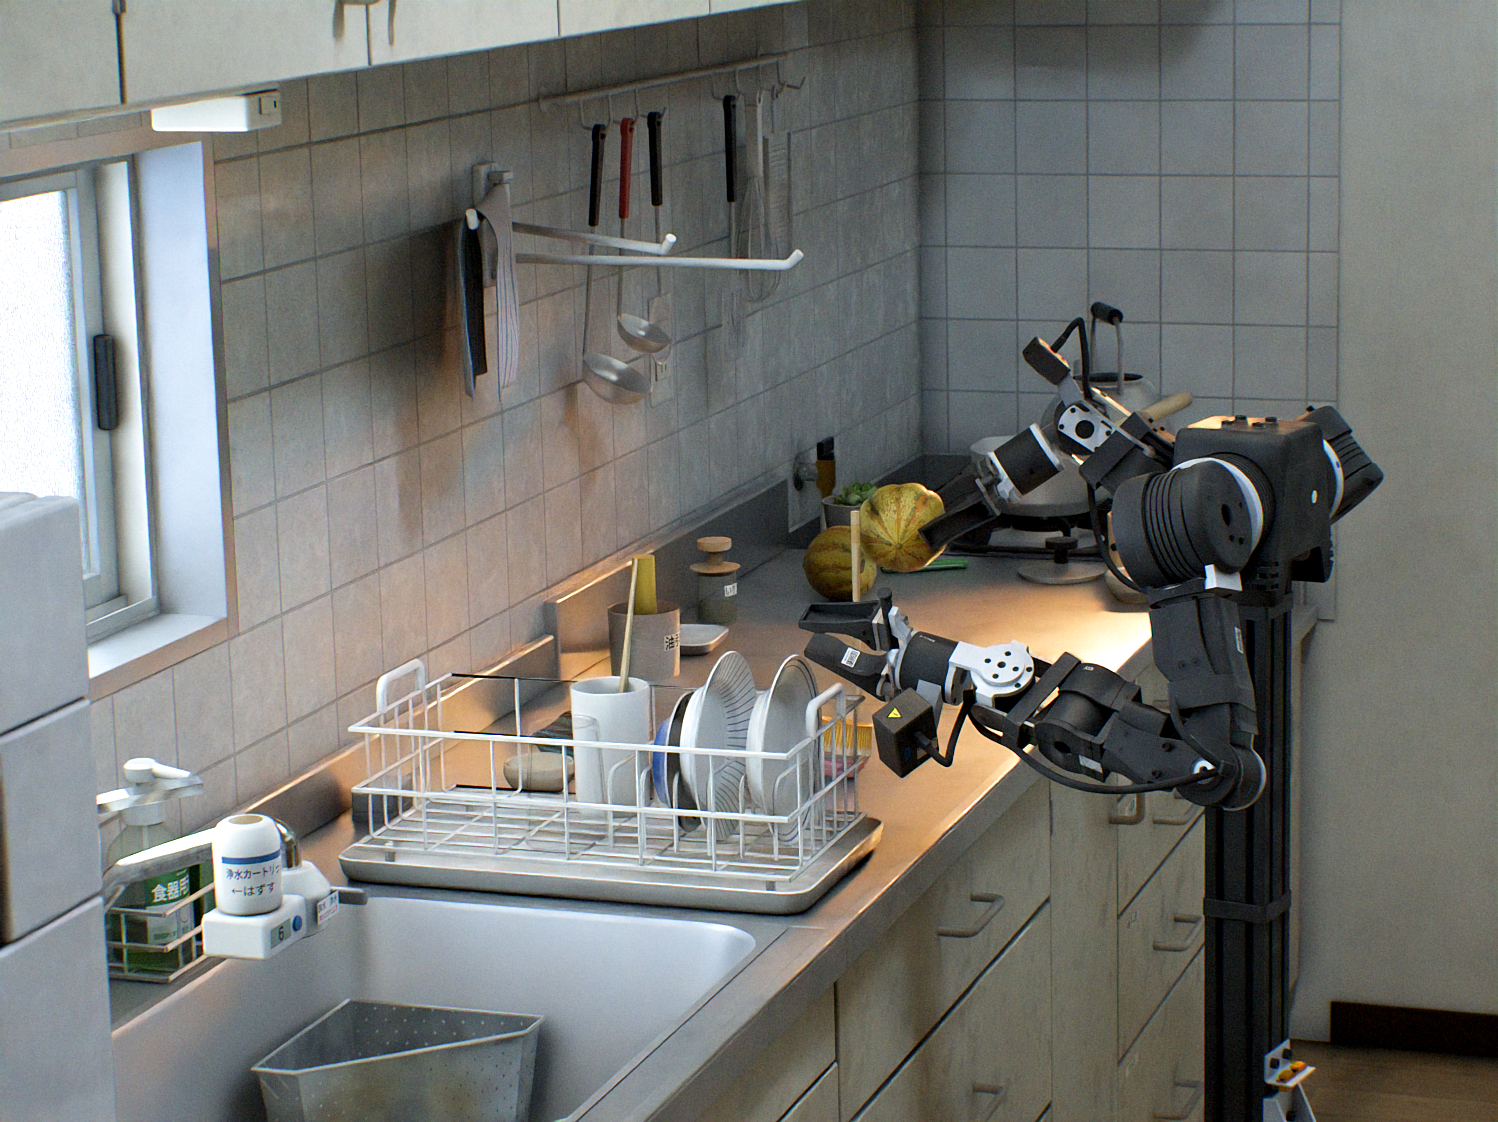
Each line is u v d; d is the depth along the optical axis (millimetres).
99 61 2269
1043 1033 3799
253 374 3249
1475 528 5080
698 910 3103
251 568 3262
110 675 3023
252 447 3254
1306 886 5265
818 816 3244
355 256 3442
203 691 3184
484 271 3713
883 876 3179
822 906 3106
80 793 2220
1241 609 3242
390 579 3550
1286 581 3270
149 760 2958
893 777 3528
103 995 2258
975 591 4392
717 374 4441
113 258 3184
